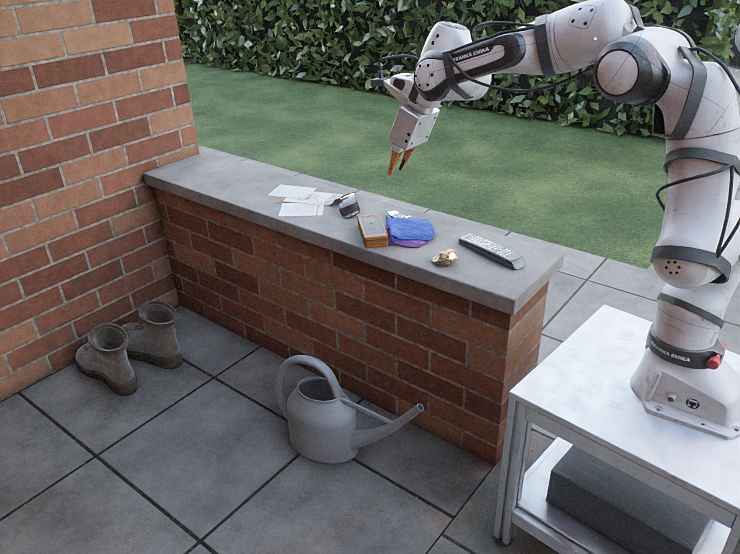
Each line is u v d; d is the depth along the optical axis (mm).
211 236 2092
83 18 1833
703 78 953
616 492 1301
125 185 2105
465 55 1186
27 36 1727
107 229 2100
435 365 1671
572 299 2409
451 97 1285
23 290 1931
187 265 2274
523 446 1309
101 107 1957
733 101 967
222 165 2182
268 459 1735
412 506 1585
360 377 1904
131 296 2257
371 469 1697
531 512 1384
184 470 1708
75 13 1811
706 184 994
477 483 1644
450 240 1636
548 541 1353
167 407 1935
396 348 1742
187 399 1962
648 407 1188
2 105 1729
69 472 1715
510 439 1308
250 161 3880
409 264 1534
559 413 1194
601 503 1292
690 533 1211
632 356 1340
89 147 1965
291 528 1537
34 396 1993
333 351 1934
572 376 1287
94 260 2096
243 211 1868
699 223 995
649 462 1083
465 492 1619
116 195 2089
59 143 1886
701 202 999
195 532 1534
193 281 2296
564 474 1346
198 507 1599
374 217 1699
